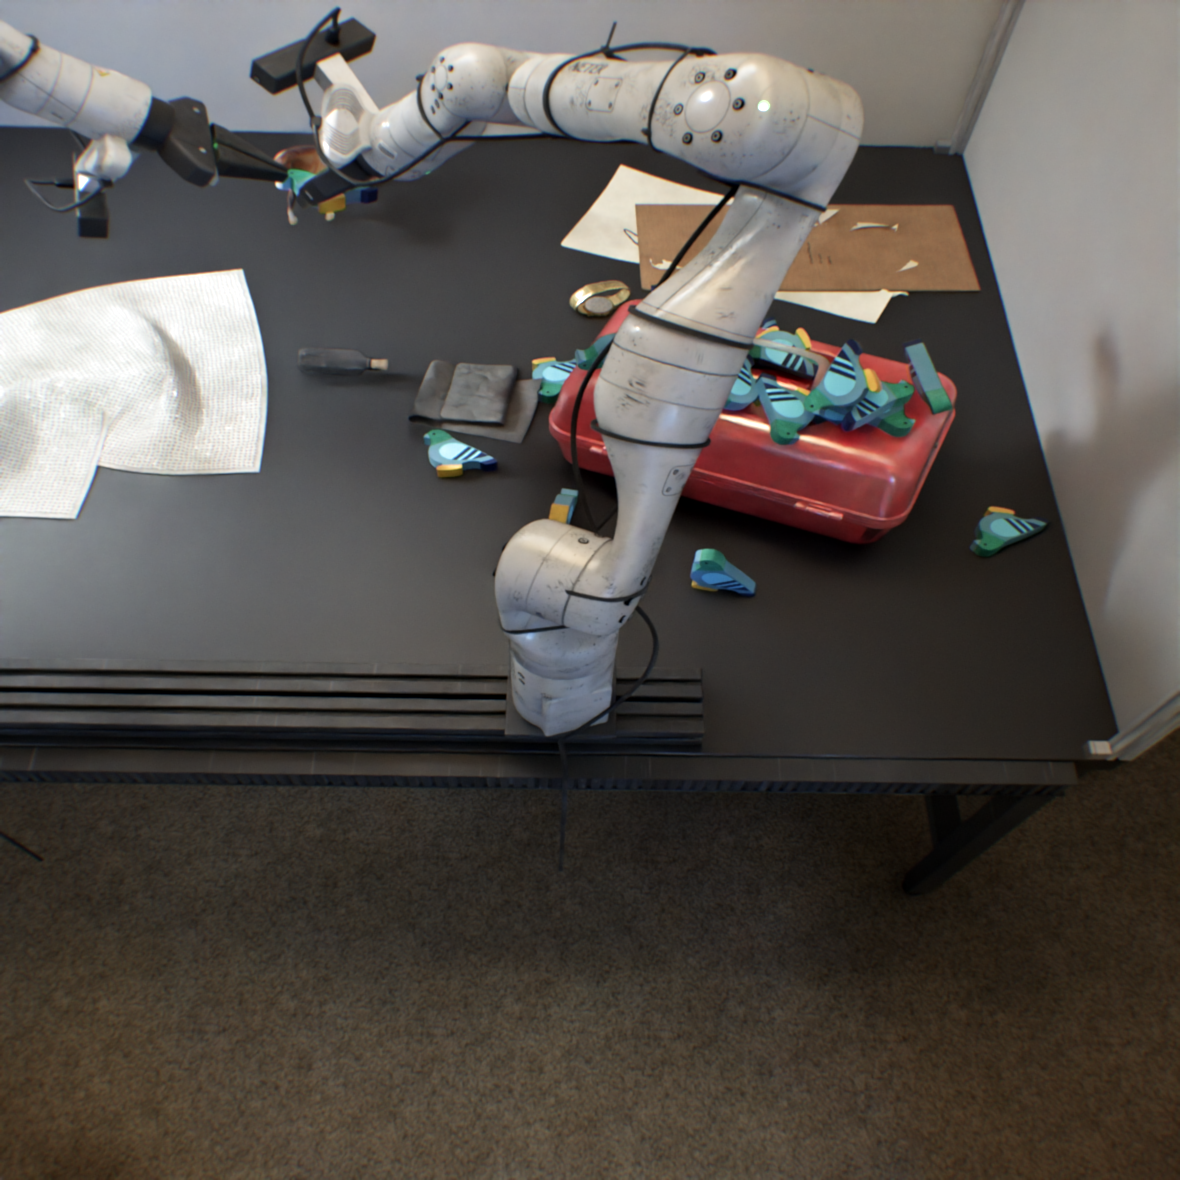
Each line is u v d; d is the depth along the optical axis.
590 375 1.014
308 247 1.696
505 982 1.802
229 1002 1.775
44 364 1.551
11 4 1.648
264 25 1.675
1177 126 1.197
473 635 1.336
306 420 1.511
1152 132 1.249
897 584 1.390
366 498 1.443
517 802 1.967
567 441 1.379
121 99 1.134
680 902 1.878
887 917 1.873
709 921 1.862
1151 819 1.978
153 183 1.767
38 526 1.407
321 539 1.406
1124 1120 1.713
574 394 1.329
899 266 1.697
